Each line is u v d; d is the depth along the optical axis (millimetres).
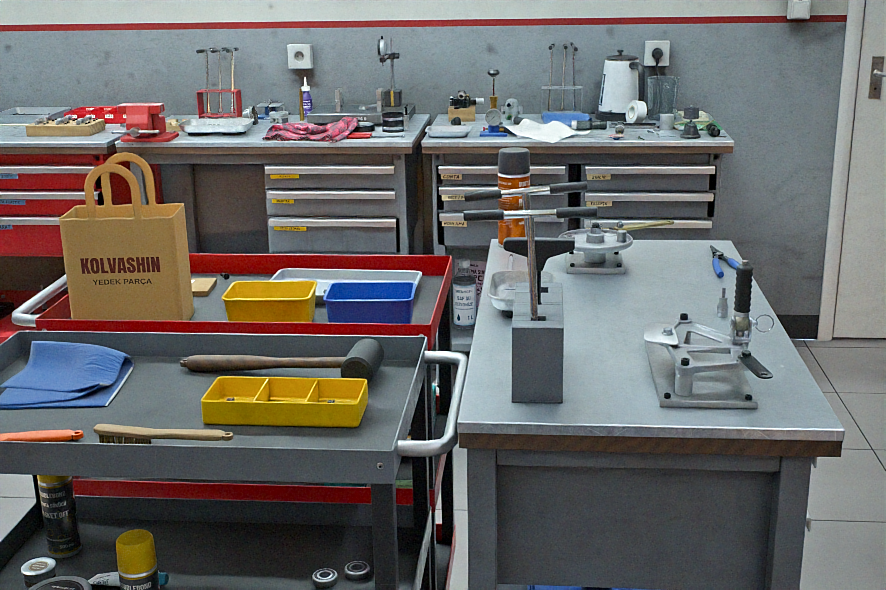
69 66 4255
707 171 3573
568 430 1460
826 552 2840
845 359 4118
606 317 1861
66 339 1967
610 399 1532
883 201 4139
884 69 3993
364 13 4093
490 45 4089
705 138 3584
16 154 3796
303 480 1507
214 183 4348
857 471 3263
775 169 4136
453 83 4144
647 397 1536
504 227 2269
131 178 1998
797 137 4093
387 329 1974
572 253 2189
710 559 1601
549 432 1463
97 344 1964
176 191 4372
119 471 1528
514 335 1496
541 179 3655
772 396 1532
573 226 4273
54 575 1860
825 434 1429
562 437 1466
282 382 1752
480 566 1570
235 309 2051
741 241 4232
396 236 3761
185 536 2006
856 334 4308
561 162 3637
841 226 4170
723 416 1471
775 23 3975
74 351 1894
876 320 4283
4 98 4317
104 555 1948
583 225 3691
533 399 1522
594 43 4053
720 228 4224
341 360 1838
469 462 1521
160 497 2122
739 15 3978
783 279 4264
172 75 4230
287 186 3740
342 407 1649
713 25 3996
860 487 3169
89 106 4297
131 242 2035
